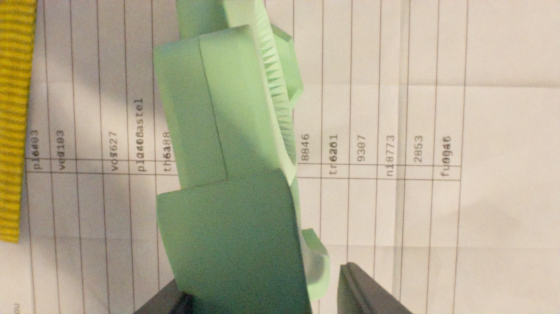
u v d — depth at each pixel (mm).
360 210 207
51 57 207
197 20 130
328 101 203
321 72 202
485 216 205
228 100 124
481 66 198
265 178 114
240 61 123
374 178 205
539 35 195
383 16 198
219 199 114
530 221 204
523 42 196
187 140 125
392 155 204
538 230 204
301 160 206
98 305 219
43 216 215
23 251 218
